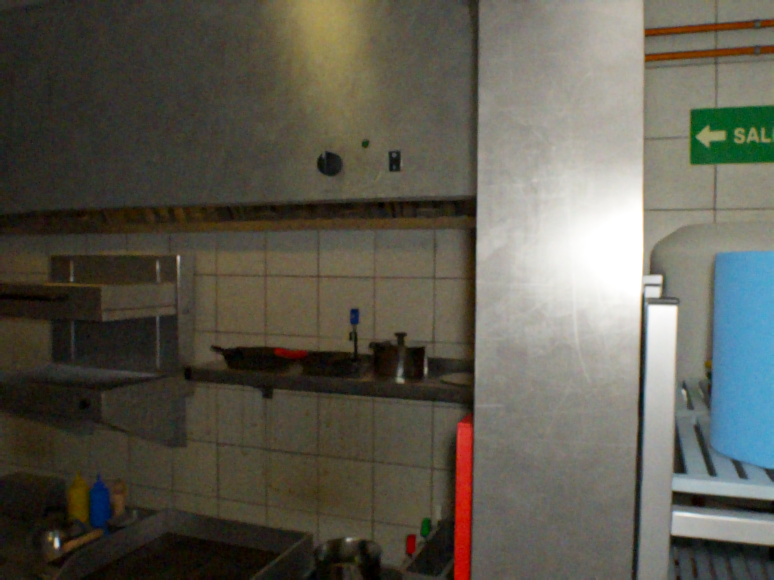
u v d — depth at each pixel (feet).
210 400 8.017
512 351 2.202
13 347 9.112
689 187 6.140
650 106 6.227
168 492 8.287
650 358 2.191
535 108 2.147
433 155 3.735
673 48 6.137
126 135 4.454
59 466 8.903
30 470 9.095
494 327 2.219
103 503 8.072
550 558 2.182
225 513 8.008
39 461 9.028
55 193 4.688
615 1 2.050
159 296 7.458
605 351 2.101
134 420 7.455
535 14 2.135
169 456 8.259
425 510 7.139
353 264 7.319
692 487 2.256
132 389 7.062
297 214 7.282
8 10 4.797
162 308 7.509
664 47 6.163
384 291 7.207
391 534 7.284
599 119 2.081
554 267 2.146
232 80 4.158
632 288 2.067
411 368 6.452
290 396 7.645
